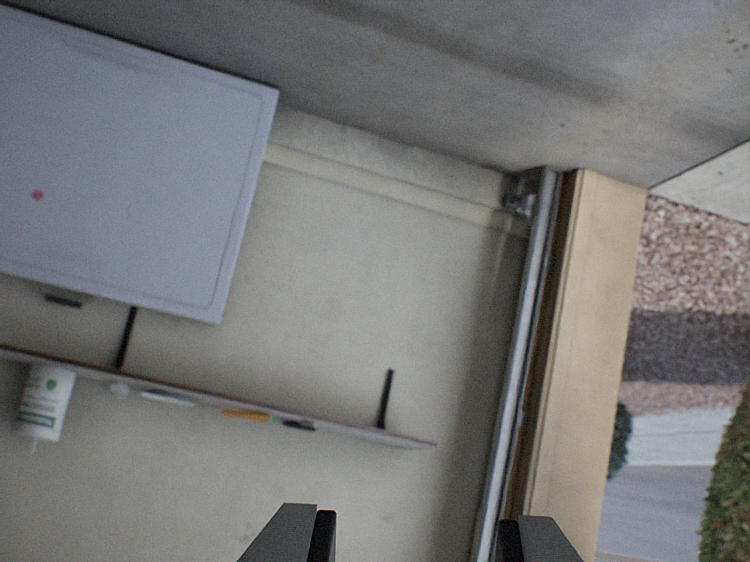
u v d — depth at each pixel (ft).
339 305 10.267
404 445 9.785
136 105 9.448
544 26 7.754
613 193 10.449
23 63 9.189
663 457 32.954
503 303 10.824
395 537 10.029
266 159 10.252
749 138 8.944
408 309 10.485
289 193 10.311
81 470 9.252
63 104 9.272
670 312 15.264
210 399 9.041
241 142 9.704
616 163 10.073
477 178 10.859
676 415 24.290
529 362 10.175
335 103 9.987
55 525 9.105
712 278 13.123
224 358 9.822
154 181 9.471
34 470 9.131
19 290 9.358
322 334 10.161
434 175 10.712
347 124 10.457
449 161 10.793
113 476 9.327
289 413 8.996
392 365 10.327
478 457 10.437
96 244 9.311
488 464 10.457
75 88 9.305
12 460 9.090
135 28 9.211
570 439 9.822
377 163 10.538
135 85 9.452
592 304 10.151
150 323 9.667
